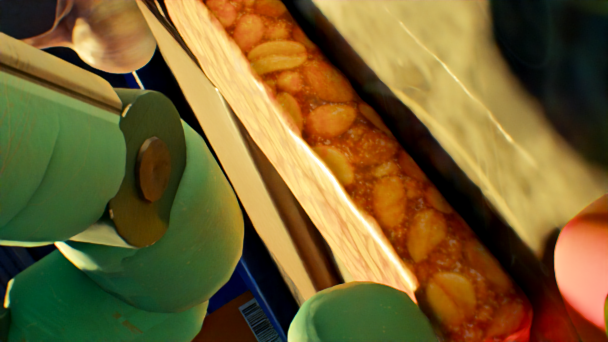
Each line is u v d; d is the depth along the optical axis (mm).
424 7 92
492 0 77
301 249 270
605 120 70
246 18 144
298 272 297
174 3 175
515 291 110
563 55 71
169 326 102
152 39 377
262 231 349
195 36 173
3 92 59
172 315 101
